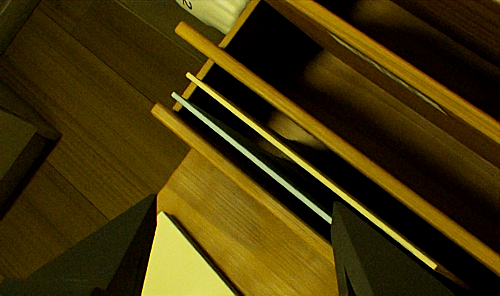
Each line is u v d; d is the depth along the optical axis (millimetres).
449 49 585
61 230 1728
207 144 565
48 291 215
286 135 617
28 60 1867
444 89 456
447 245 554
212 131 630
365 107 599
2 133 1661
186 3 810
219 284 613
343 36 487
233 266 623
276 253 612
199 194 647
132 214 268
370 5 616
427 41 593
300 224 526
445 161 568
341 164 596
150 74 1735
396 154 582
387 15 609
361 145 593
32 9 1889
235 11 779
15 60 1881
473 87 572
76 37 1831
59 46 1843
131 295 261
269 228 619
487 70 571
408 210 570
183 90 1695
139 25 1774
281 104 521
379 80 555
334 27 490
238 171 551
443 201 562
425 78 462
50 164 1778
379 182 486
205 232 638
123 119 1734
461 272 547
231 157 578
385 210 576
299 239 608
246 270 618
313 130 509
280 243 613
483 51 551
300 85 622
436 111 496
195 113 511
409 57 595
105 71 1780
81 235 1707
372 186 583
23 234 1762
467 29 525
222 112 627
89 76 1793
